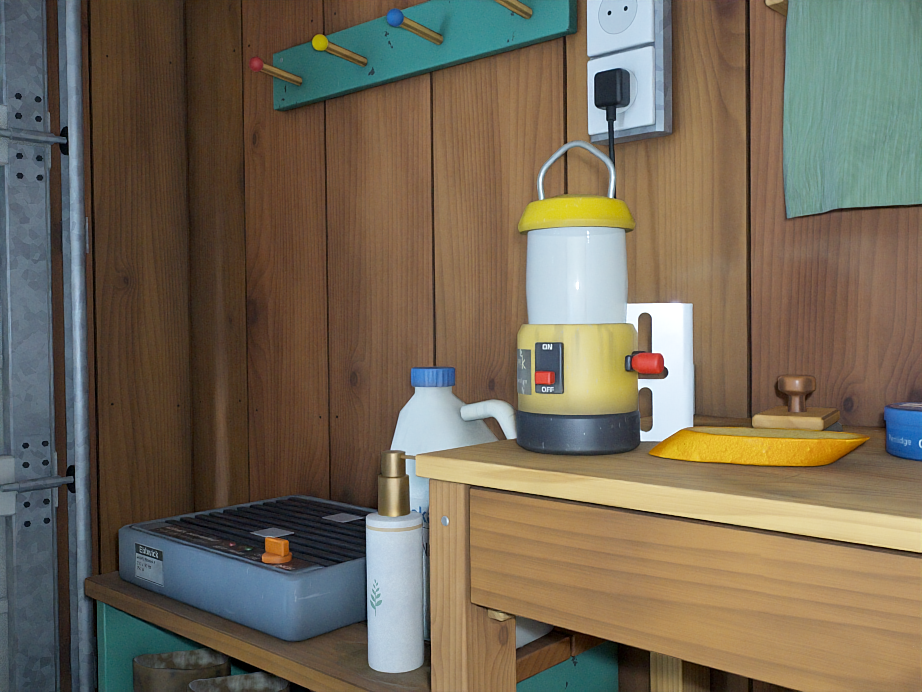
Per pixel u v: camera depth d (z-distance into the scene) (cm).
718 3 97.7
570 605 64.0
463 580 70.7
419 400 100.3
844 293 89.6
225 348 162.2
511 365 118.1
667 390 78.8
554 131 112.6
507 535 67.7
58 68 151.6
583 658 101.3
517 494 67.1
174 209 167.2
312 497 139.5
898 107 77.2
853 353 89.1
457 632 71.1
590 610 62.9
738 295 97.0
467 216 122.6
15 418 141.4
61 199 147.6
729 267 97.6
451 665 71.6
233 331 160.4
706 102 98.9
